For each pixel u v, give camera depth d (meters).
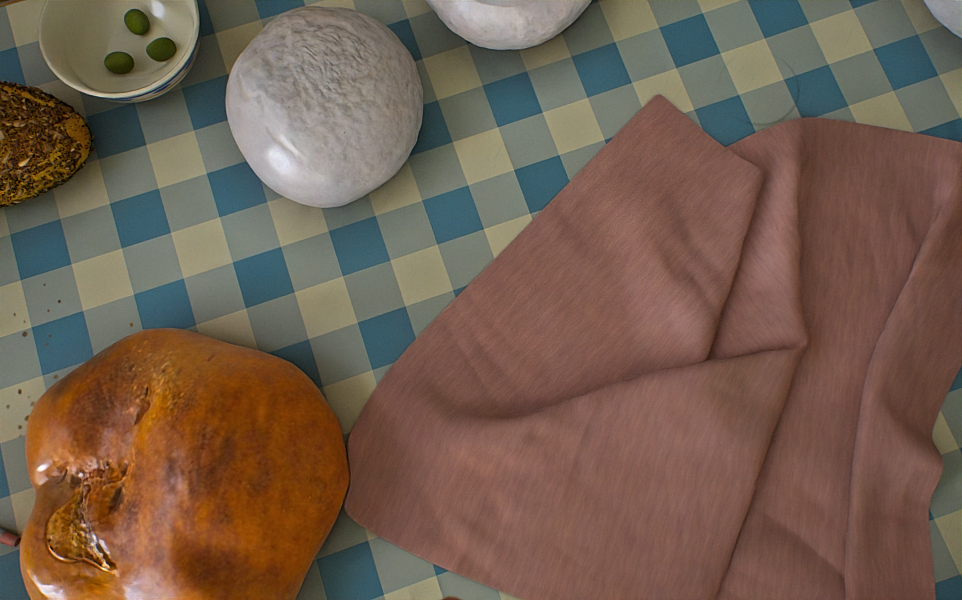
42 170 0.624
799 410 0.611
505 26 0.615
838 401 0.612
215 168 0.660
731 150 0.657
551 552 0.590
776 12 0.686
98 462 0.556
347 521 0.597
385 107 0.601
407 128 0.619
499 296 0.633
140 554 0.530
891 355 0.611
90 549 0.539
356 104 0.594
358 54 0.602
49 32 0.647
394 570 0.589
